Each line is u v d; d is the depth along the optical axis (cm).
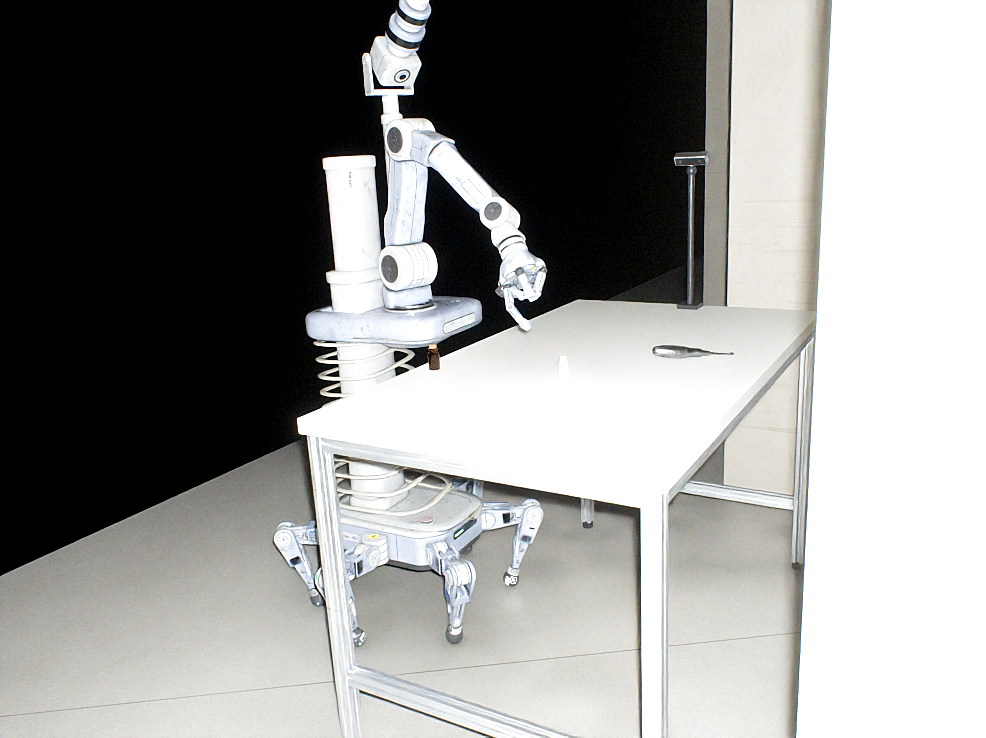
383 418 155.6
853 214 67.3
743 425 289.6
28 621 238.8
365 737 183.9
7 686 209.1
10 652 223.8
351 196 210.3
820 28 247.3
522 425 147.5
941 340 66.3
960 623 71.0
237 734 187.1
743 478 294.4
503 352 200.3
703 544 262.3
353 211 211.4
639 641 213.6
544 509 293.6
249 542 280.5
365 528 223.9
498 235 180.2
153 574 262.2
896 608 73.4
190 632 228.7
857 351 69.7
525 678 201.3
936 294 65.7
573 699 192.7
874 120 64.9
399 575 253.3
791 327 209.9
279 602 241.7
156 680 208.3
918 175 64.3
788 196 263.5
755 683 194.9
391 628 225.4
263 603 241.6
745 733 178.9
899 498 71.0
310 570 234.4
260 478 336.1
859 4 63.4
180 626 231.9
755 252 272.9
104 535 291.8
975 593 69.8
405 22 202.4
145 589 253.2
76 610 243.3
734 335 204.8
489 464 138.2
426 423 151.4
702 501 293.1
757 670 199.6
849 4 63.7
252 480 334.5
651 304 248.3
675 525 276.2
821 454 73.4
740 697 190.3
